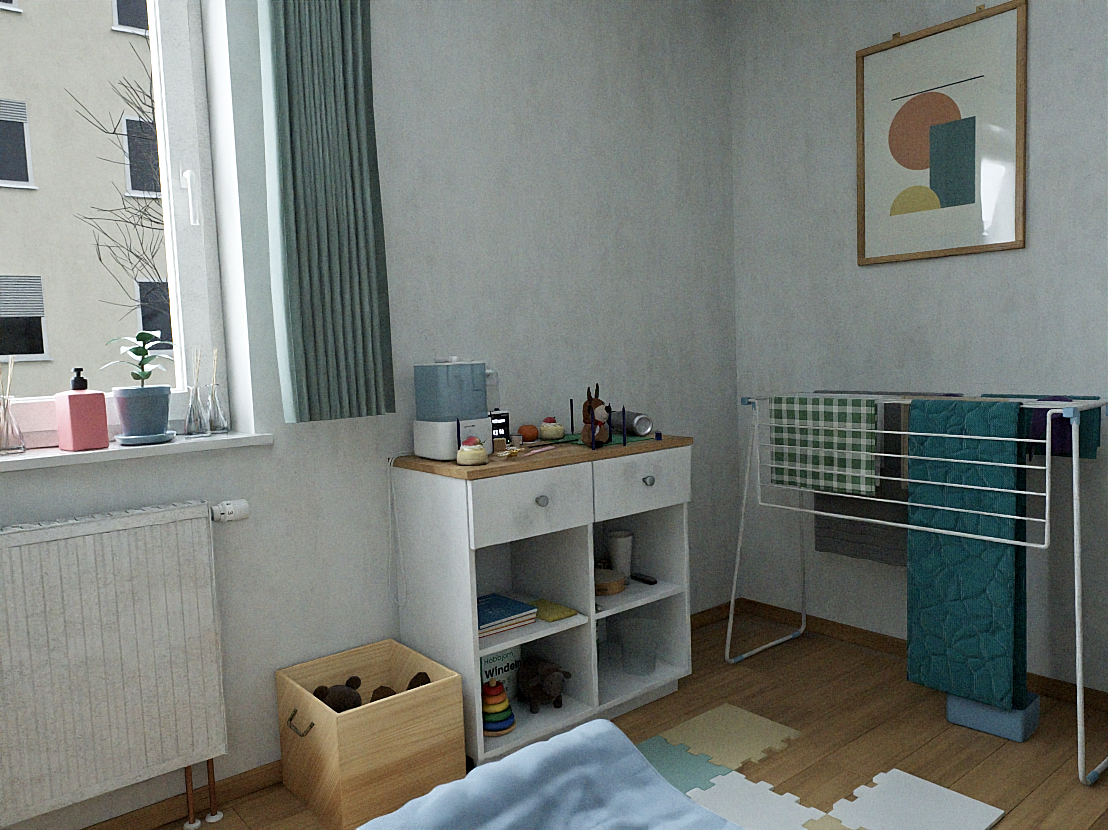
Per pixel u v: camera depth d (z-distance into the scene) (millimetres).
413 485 2218
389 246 2283
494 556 2535
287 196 1959
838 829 1823
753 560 3266
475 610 2053
